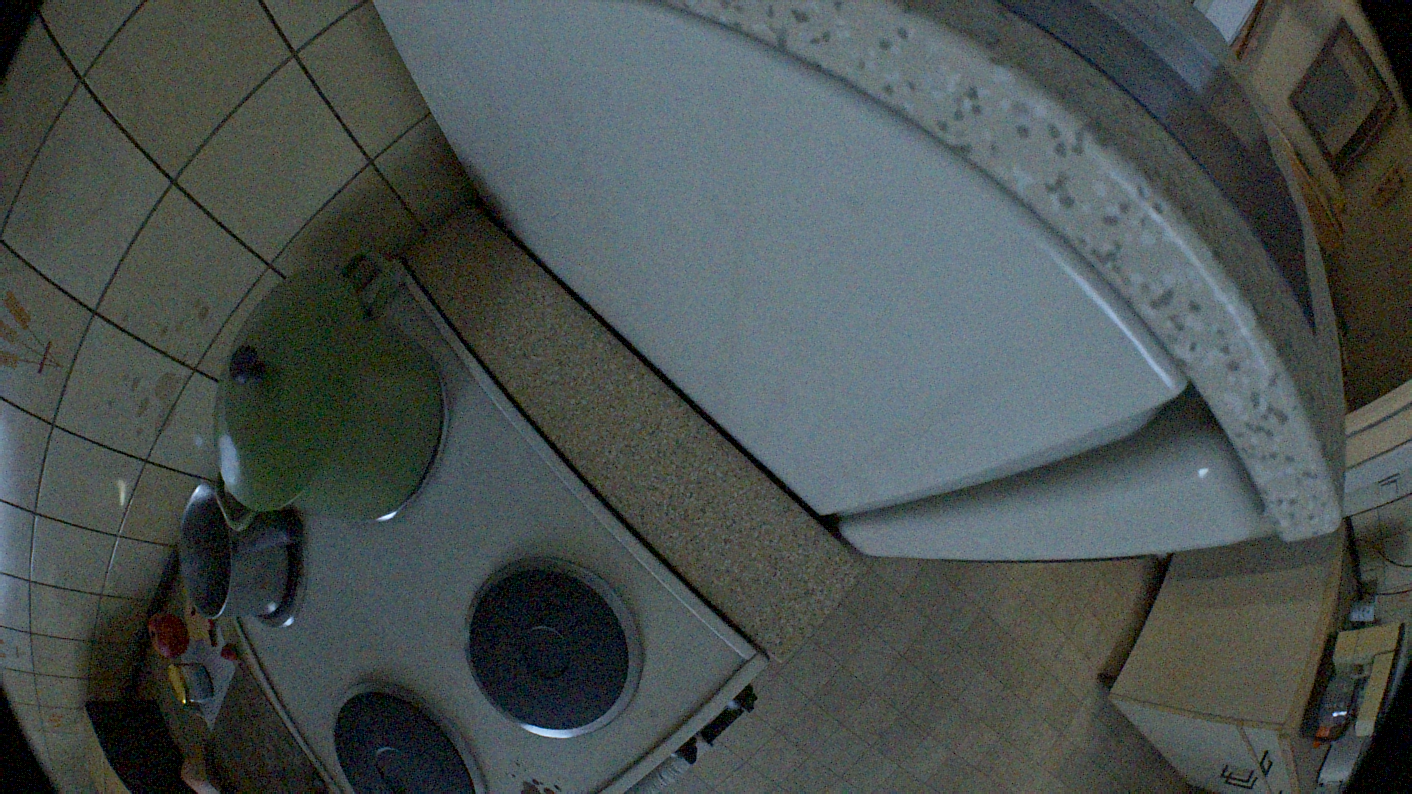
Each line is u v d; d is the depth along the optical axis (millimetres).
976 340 102
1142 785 736
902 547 271
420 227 473
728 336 232
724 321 221
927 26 55
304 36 213
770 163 112
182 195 199
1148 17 76
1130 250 53
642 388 415
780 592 356
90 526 179
